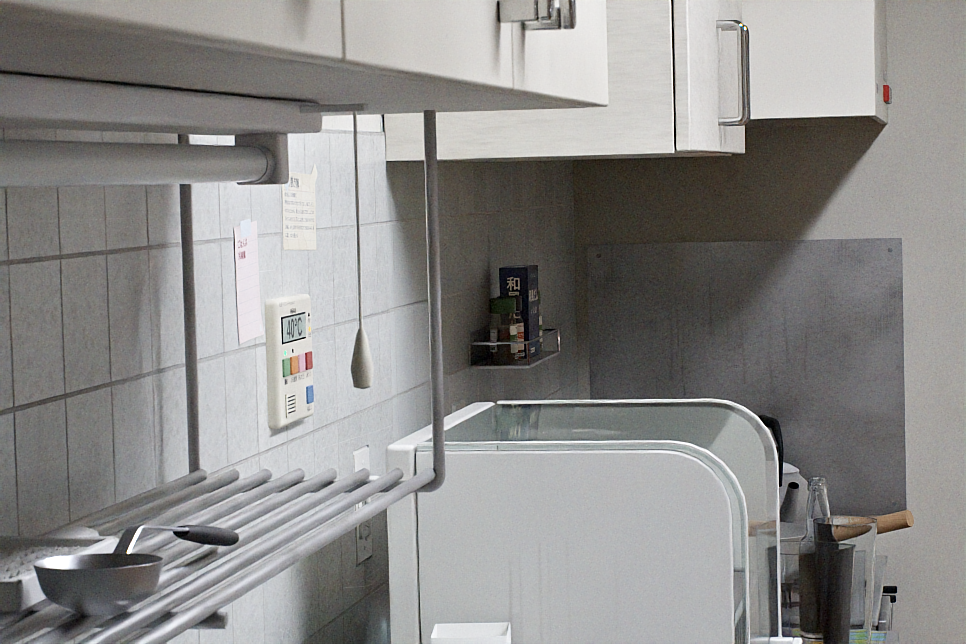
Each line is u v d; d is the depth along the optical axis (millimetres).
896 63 4142
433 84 1429
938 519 4176
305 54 1072
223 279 2187
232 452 2207
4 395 1679
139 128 1418
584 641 2341
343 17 1139
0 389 1672
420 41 1301
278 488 1925
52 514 1764
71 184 1298
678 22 2757
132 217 1947
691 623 2322
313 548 1598
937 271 4151
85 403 1835
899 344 4166
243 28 974
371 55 1190
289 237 2405
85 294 1838
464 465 2352
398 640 2374
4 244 1683
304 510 1790
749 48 3149
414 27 1287
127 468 1926
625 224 4242
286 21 1038
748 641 2313
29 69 1122
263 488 1888
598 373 4263
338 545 2580
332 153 2580
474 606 2359
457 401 3228
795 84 3479
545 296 3940
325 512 1744
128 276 1935
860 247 4168
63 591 1316
